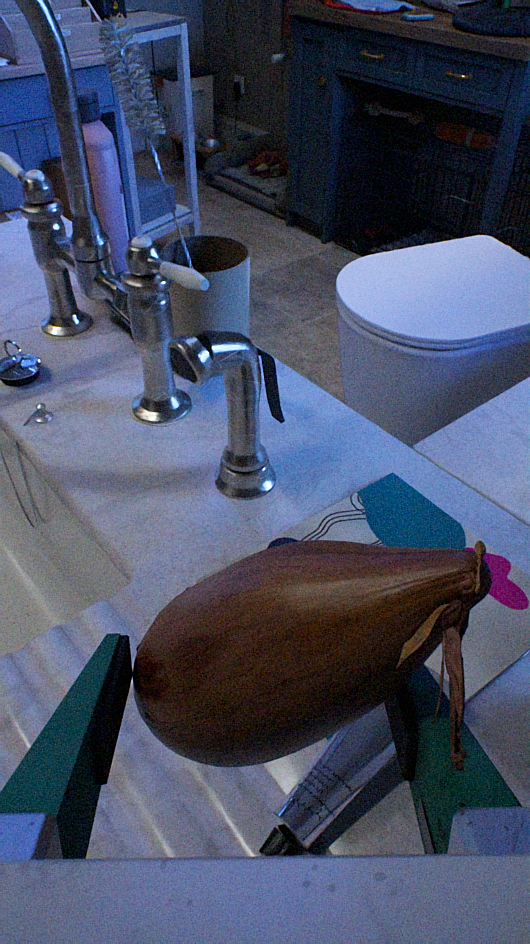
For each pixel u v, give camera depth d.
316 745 0.405
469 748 0.121
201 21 3.976
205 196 3.586
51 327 0.753
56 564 0.774
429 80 2.362
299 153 3.026
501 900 0.078
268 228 3.274
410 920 0.076
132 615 0.480
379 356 1.553
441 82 2.337
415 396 1.579
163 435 0.624
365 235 2.967
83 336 0.754
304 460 0.598
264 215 3.394
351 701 0.123
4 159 0.697
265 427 0.633
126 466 0.592
